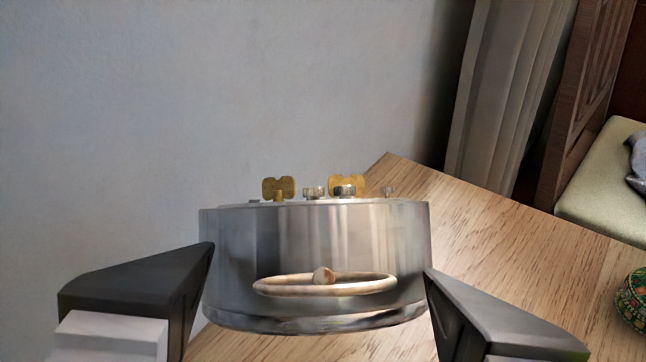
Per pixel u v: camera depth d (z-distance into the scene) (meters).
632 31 1.104
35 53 0.185
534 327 0.126
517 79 0.538
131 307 0.110
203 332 0.353
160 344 0.107
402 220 0.170
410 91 0.530
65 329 0.104
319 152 0.407
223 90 0.280
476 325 0.123
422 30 0.494
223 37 0.264
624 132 1.092
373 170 0.508
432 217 0.451
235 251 0.166
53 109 0.199
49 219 0.217
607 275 0.396
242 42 0.278
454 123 0.573
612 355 0.339
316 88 0.364
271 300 0.158
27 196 0.204
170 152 0.263
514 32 0.500
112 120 0.225
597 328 0.356
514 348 0.115
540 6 0.488
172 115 0.254
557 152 0.866
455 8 0.550
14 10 0.173
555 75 1.548
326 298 0.156
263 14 0.284
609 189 0.932
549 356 0.116
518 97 0.551
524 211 0.457
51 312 0.237
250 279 0.162
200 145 0.281
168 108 0.250
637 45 1.112
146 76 0.231
